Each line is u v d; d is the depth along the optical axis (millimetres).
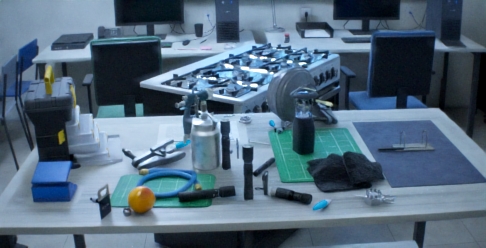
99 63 3596
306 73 2291
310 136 2025
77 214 1673
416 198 1724
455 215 1644
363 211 1661
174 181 1861
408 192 1762
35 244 3235
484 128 4800
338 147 2093
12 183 1868
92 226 1610
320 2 4942
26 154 4467
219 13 4361
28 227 1604
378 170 1837
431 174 1868
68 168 1768
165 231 1622
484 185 1787
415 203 1695
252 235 2912
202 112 1917
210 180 1864
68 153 1957
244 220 1631
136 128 2324
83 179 1893
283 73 2264
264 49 3456
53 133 1927
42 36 4942
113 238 3302
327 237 3276
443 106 5142
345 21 5006
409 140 2143
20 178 1903
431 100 5283
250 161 1700
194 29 4982
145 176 1862
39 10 4863
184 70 3119
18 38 4937
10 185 1854
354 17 4694
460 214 1643
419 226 2607
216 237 2958
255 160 2013
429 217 1642
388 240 3222
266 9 4947
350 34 4719
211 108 2722
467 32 5073
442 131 2230
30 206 1718
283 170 1923
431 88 5243
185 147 2132
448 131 2228
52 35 4944
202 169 1944
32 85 2040
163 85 2867
